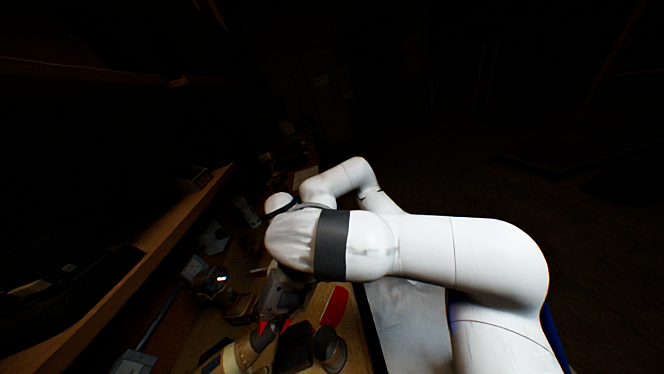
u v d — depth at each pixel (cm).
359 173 44.1
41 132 52.2
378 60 405.5
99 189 56.9
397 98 413.0
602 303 112.2
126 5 77.6
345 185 44.4
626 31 187.6
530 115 293.1
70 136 56.3
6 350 27.8
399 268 20.4
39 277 27.9
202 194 58.8
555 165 173.6
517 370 16.9
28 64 36.0
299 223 21.5
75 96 52.0
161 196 60.5
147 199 60.2
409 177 253.6
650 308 108.5
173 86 72.0
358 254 17.7
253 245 91.3
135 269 34.4
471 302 21.2
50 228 47.2
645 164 145.7
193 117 108.3
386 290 69.8
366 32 365.6
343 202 251.0
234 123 158.4
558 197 168.8
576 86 323.2
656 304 109.4
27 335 27.4
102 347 48.3
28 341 27.9
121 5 77.5
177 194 61.0
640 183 141.9
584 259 129.2
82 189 53.9
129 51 71.3
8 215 43.7
